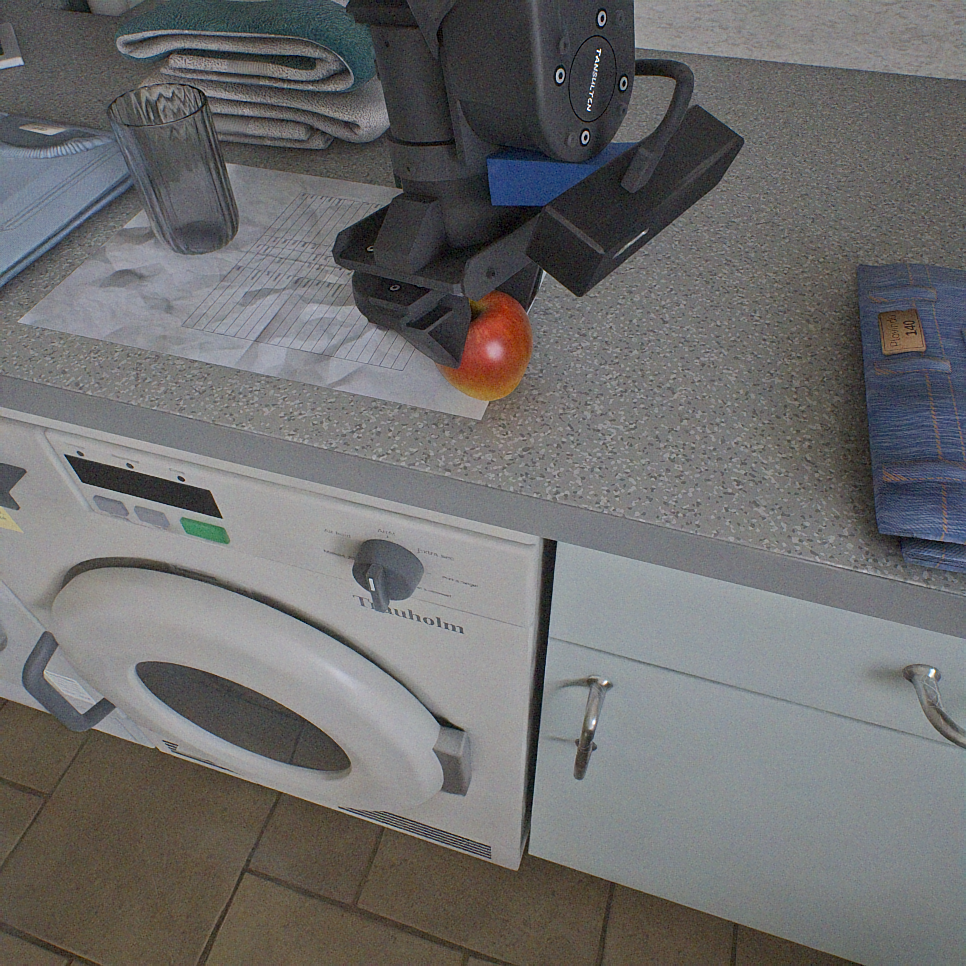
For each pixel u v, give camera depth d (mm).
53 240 581
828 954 1045
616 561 482
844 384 470
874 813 632
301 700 684
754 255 561
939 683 474
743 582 415
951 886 694
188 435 476
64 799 1200
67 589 725
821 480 421
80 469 583
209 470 535
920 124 687
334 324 518
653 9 781
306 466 461
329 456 446
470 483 425
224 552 624
